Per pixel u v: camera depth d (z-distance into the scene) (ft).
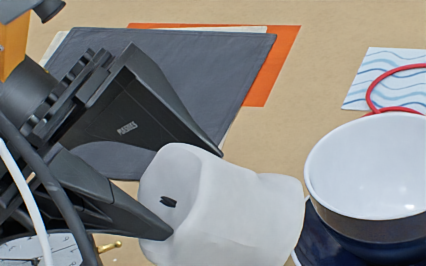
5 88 2.320
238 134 3.453
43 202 2.345
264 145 3.390
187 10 4.030
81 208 2.276
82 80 2.344
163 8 4.070
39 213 2.144
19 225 2.396
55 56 3.953
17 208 2.343
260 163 3.332
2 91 2.318
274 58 3.712
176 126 2.412
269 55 3.730
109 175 3.409
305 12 3.880
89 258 2.139
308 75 3.610
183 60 3.788
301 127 3.421
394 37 3.675
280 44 3.765
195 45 3.841
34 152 2.147
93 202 2.283
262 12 3.930
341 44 3.702
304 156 3.319
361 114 3.414
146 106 2.419
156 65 2.423
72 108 2.302
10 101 2.320
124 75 2.401
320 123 3.418
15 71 2.337
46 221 2.360
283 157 3.333
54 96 2.301
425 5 3.777
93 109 2.507
